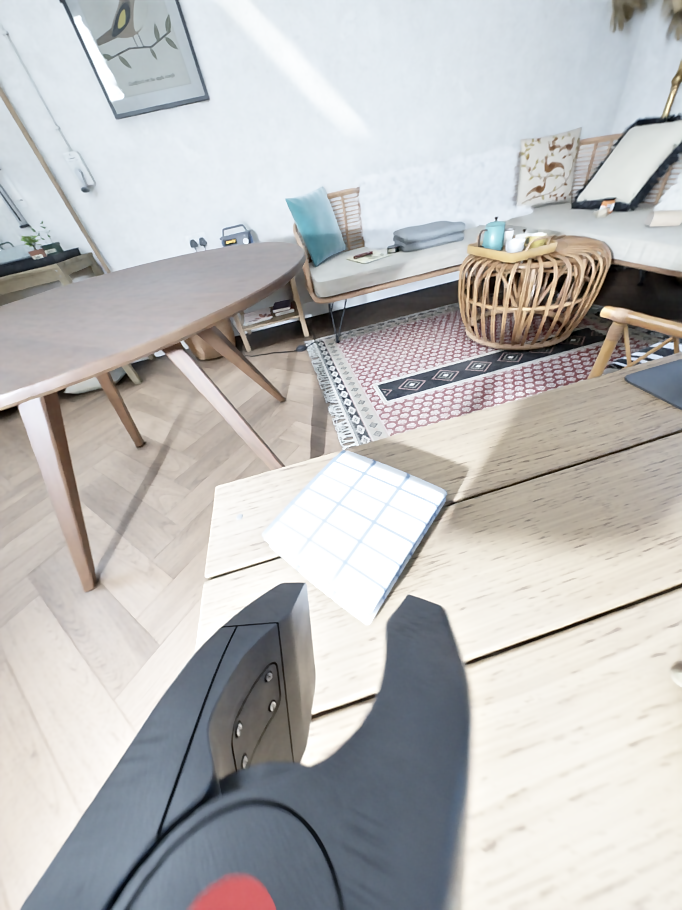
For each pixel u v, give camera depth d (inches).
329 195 83.55
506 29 72.88
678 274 52.58
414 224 90.08
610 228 62.39
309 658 5.53
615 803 5.29
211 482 51.22
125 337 20.00
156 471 55.96
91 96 64.83
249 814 2.24
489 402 54.30
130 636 34.32
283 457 52.92
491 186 89.36
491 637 7.46
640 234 56.39
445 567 8.92
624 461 10.58
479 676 6.94
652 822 5.07
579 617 7.47
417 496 10.21
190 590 37.33
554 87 81.89
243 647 3.76
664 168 65.22
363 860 1.99
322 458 13.28
